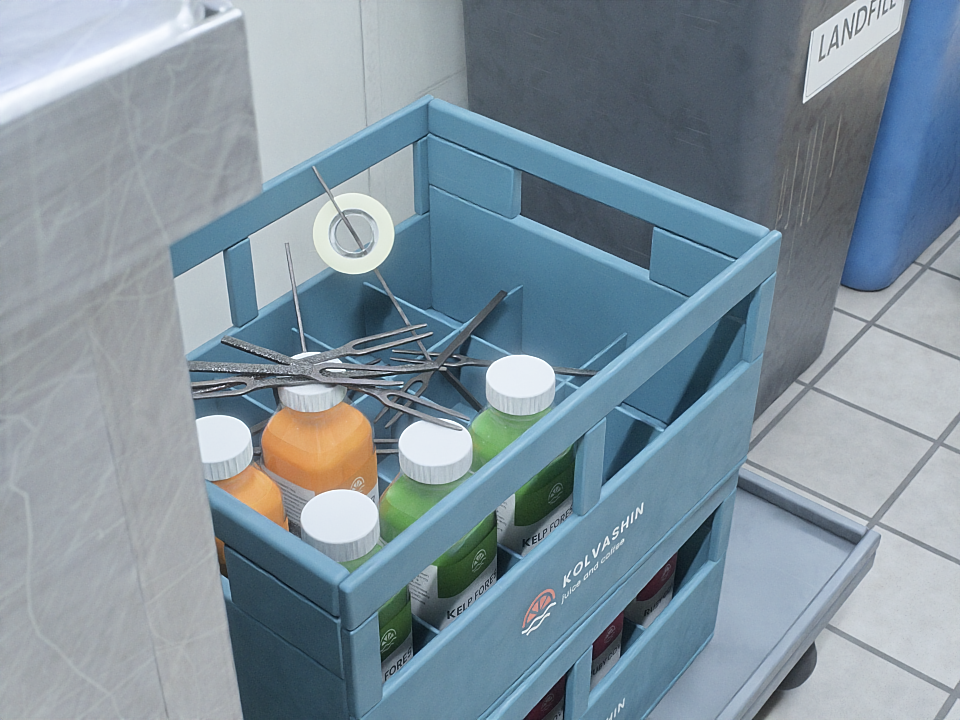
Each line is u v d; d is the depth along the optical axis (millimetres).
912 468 1529
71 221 285
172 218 308
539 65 1386
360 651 685
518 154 1001
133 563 353
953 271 1829
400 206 1567
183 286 1339
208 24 295
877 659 1319
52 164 276
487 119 1015
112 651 359
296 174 958
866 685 1295
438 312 1148
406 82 1489
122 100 284
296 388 807
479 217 1060
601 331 1033
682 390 1008
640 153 1361
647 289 983
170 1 296
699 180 1332
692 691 1098
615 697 998
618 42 1309
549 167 988
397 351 993
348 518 723
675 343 834
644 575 950
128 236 299
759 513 1255
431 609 805
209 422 783
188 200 310
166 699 414
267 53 1307
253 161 321
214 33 296
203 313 1376
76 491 326
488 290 1093
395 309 1053
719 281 854
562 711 998
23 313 285
